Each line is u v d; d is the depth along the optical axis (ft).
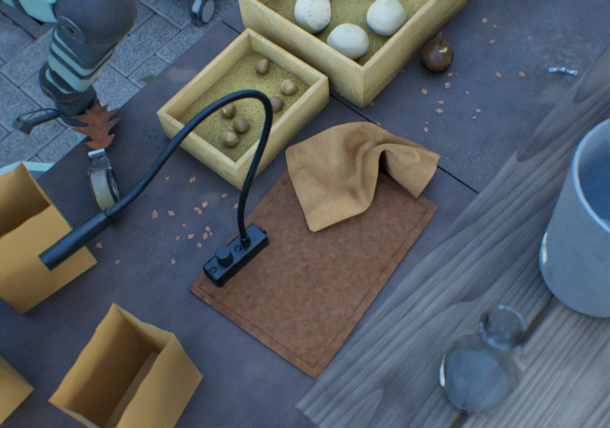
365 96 3.426
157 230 3.275
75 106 3.709
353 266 3.116
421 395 2.080
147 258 3.214
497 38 3.645
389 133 3.252
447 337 2.153
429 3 3.415
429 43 3.506
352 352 2.151
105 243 3.262
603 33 3.615
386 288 3.074
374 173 3.136
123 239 3.265
